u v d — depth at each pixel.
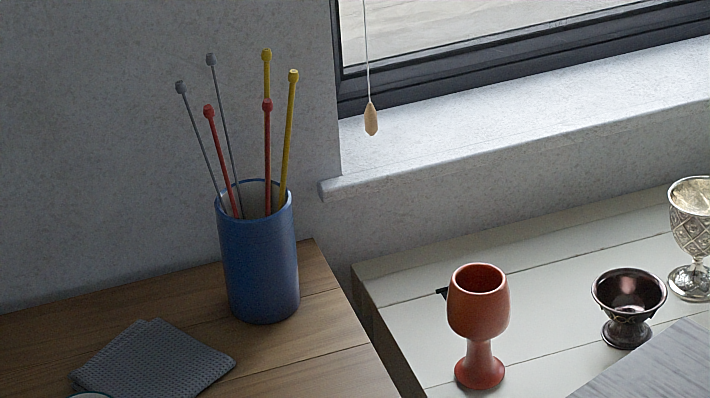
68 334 2.025
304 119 2.104
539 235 2.295
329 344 1.977
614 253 2.248
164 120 2.032
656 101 2.286
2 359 1.991
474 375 2.018
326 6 2.020
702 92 2.299
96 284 2.138
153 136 2.039
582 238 2.282
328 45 2.053
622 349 2.070
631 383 1.583
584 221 2.321
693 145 2.367
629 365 1.606
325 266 2.114
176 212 2.117
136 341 1.986
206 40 1.988
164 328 2.004
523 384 2.026
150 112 2.018
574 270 2.220
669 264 2.219
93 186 2.050
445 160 2.189
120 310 2.061
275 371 1.940
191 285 2.097
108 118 2.002
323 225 2.213
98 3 1.910
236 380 1.930
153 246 2.135
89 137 2.008
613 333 2.079
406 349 2.098
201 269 2.125
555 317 2.135
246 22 1.993
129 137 2.028
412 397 2.154
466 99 2.322
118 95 1.989
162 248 2.142
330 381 1.919
